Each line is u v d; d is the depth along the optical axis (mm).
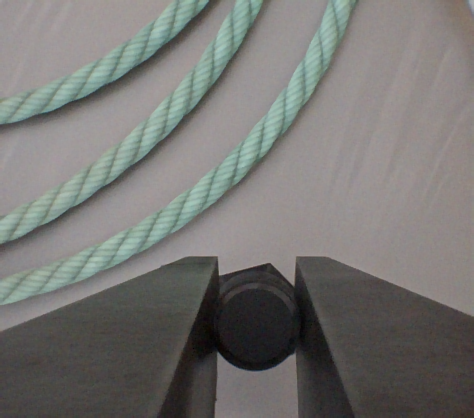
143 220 160
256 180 167
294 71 169
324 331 76
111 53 163
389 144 167
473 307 164
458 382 59
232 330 105
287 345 105
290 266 165
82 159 167
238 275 155
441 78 169
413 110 168
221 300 107
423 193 166
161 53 170
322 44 163
